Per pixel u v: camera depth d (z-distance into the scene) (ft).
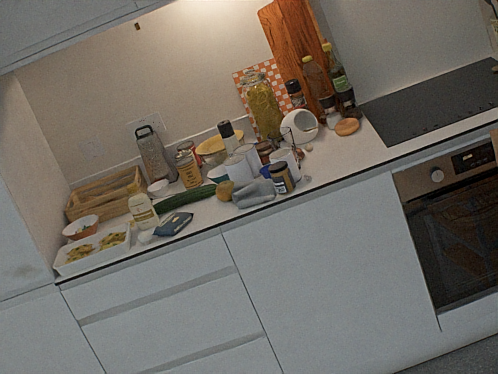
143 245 8.892
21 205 8.763
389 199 8.737
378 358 9.807
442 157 8.583
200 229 8.704
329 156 9.210
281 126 9.860
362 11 10.074
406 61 10.346
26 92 10.280
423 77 10.437
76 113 10.423
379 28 10.167
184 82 10.344
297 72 10.179
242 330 9.265
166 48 10.165
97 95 10.348
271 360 9.442
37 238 8.884
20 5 8.686
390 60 10.332
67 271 8.883
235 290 9.063
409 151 8.489
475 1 10.074
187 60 10.237
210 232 8.836
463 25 10.191
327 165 8.991
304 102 10.050
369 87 10.457
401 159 8.624
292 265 8.979
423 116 9.194
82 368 9.370
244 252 8.890
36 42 8.857
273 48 10.087
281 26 10.006
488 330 9.752
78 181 10.736
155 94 10.384
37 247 8.799
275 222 8.773
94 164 10.699
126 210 9.994
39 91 10.285
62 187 10.489
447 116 8.923
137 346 9.284
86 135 10.543
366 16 10.101
